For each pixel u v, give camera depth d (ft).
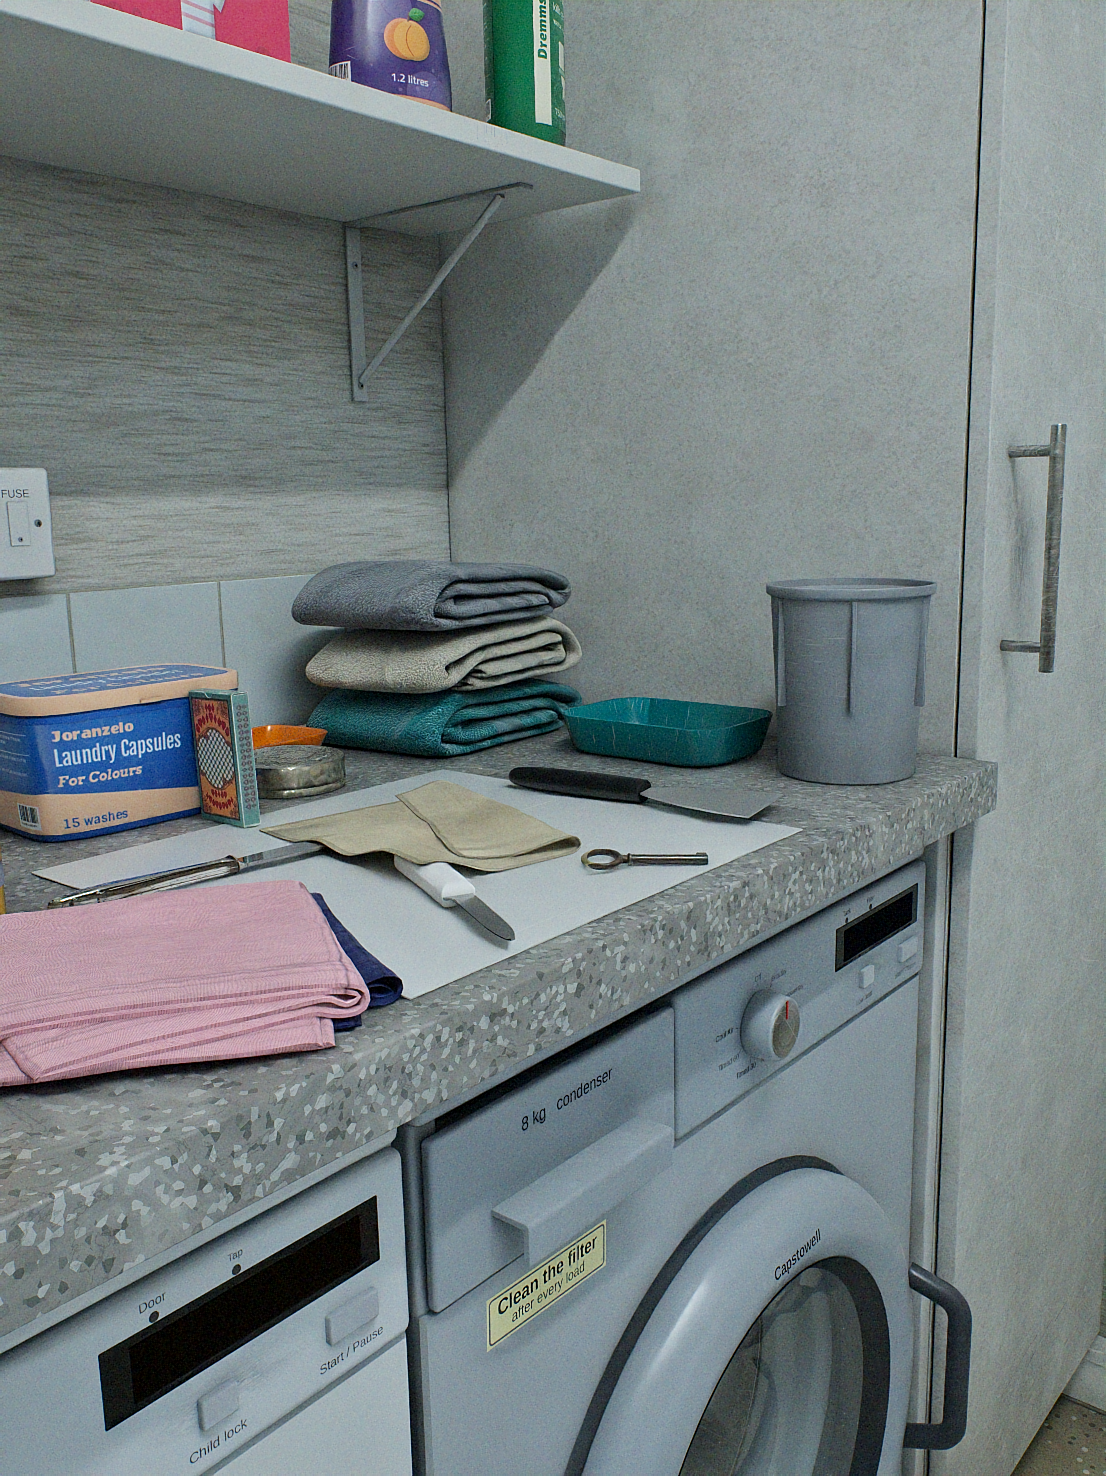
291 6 3.852
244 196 3.713
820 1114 3.180
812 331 3.578
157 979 1.774
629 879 2.437
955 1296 3.318
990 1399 4.154
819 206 3.507
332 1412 1.963
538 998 1.987
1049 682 3.870
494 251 4.260
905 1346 3.372
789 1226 2.812
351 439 4.208
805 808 2.971
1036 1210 4.327
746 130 3.609
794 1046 3.004
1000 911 3.747
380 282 4.234
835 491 3.611
